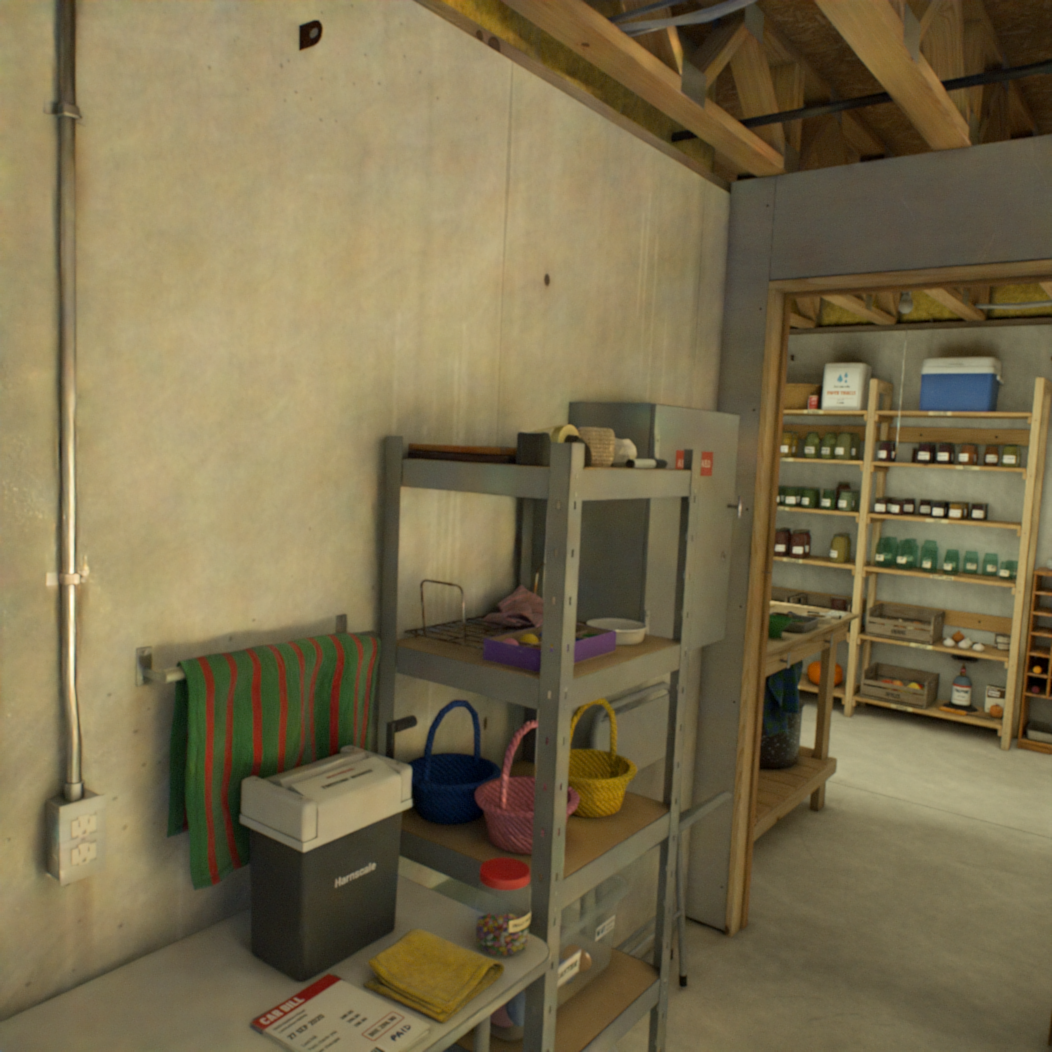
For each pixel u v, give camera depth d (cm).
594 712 233.6
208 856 129.1
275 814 126.0
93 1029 115.0
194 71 127.9
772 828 365.5
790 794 341.8
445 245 172.7
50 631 118.6
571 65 209.2
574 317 209.9
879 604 537.2
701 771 285.2
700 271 259.3
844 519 559.7
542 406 202.9
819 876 325.3
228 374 136.8
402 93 160.2
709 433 220.3
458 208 174.7
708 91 263.5
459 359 178.9
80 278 117.6
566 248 204.9
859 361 549.8
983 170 229.4
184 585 134.0
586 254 211.6
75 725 119.7
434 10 166.3
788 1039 233.4
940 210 235.9
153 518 129.0
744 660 274.3
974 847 355.8
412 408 169.4
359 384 158.2
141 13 121.0
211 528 136.8
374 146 156.1
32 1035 113.4
